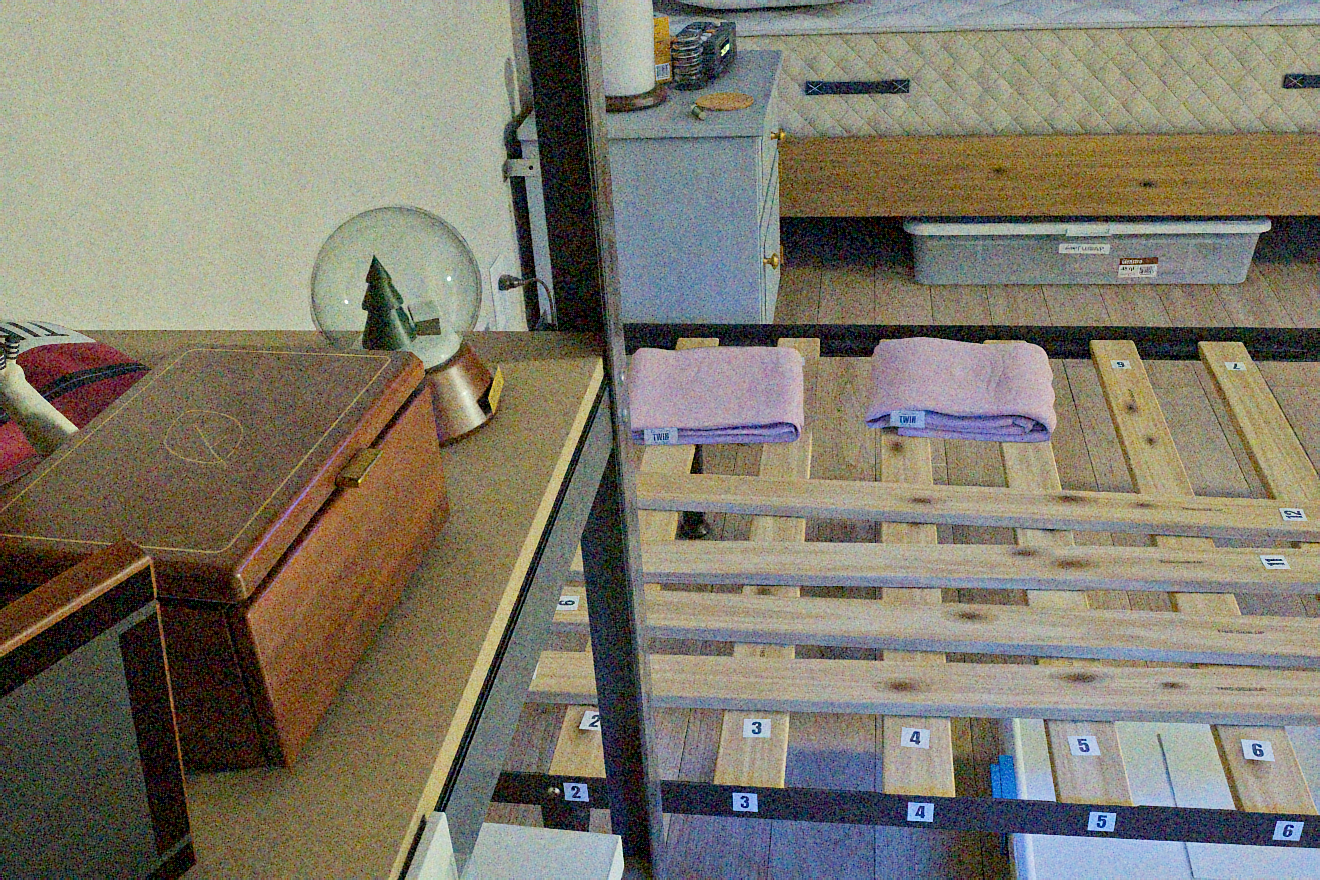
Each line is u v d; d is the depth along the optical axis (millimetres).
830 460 2384
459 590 499
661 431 1731
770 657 1347
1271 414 1719
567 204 668
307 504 410
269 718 398
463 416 599
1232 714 1208
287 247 1374
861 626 1353
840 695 1262
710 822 1632
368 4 1581
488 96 2097
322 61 1451
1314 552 1416
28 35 934
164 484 417
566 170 658
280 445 435
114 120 1047
